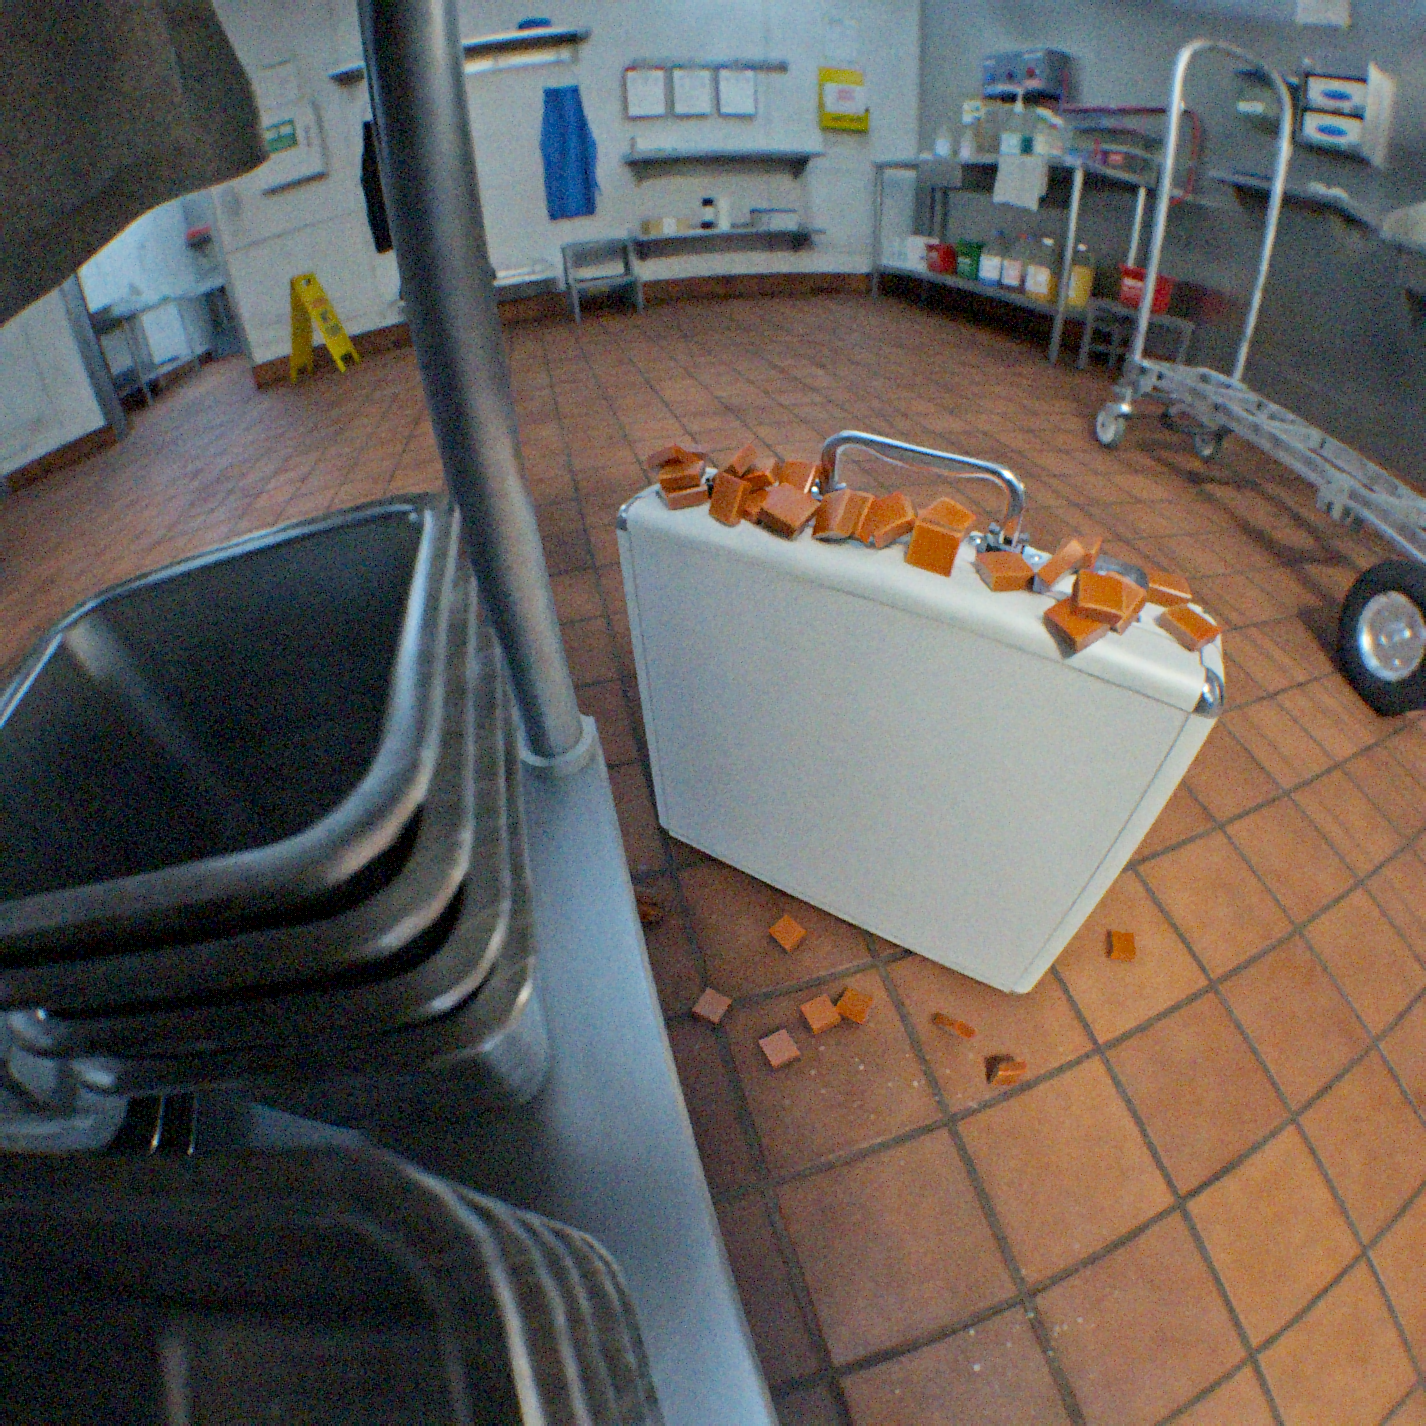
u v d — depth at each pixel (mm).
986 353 2433
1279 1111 413
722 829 609
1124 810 350
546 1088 275
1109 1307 333
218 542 1384
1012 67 2040
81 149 168
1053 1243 379
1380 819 628
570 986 314
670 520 414
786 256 3545
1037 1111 460
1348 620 808
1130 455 1548
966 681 363
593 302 3480
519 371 2332
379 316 3155
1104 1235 375
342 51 2012
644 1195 240
